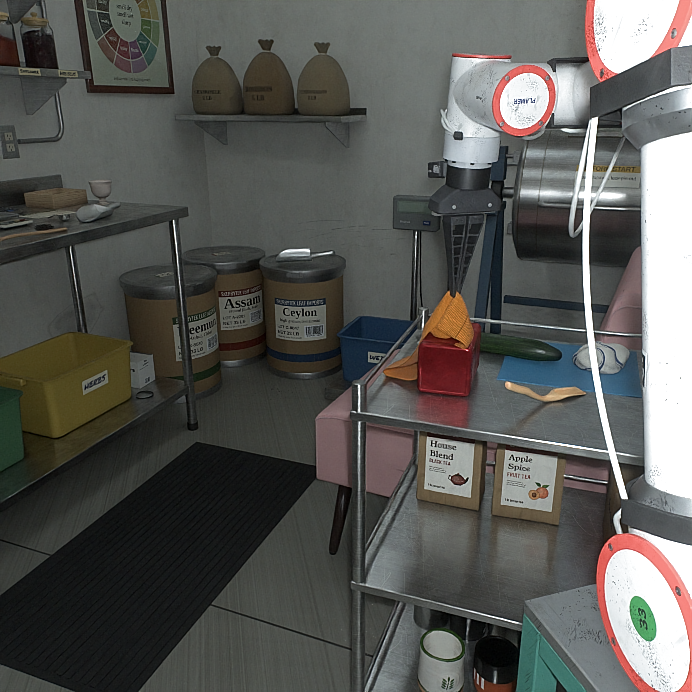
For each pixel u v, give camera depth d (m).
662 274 0.457
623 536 0.499
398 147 3.139
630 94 0.446
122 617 1.760
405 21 2.952
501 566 1.181
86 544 2.043
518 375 1.161
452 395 1.083
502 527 1.288
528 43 2.795
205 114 3.215
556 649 0.669
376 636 1.697
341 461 1.854
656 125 0.442
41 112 2.563
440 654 1.336
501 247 2.755
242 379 3.248
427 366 1.078
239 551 2.009
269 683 1.564
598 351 1.170
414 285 3.236
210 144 3.517
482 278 2.604
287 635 1.701
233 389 3.136
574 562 1.192
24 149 2.514
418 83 3.013
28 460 2.132
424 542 1.244
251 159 3.453
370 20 3.008
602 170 2.241
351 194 3.303
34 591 1.857
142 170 3.114
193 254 3.401
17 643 1.680
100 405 2.417
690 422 0.451
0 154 2.424
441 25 2.901
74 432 2.307
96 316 2.961
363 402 1.028
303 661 1.623
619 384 1.124
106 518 2.172
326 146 3.274
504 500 1.305
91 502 2.264
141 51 3.001
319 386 3.165
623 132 0.480
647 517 0.470
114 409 2.476
